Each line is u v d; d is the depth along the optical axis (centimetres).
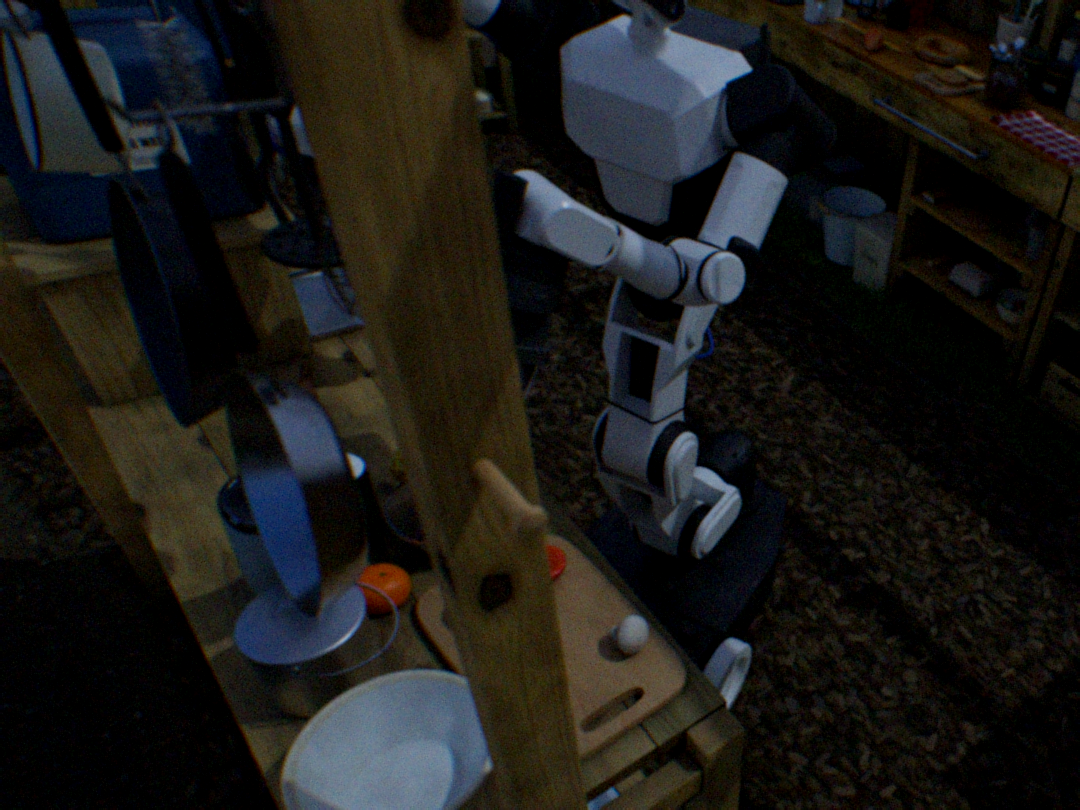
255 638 93.8
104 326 122.7
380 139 41.5
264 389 62.4
